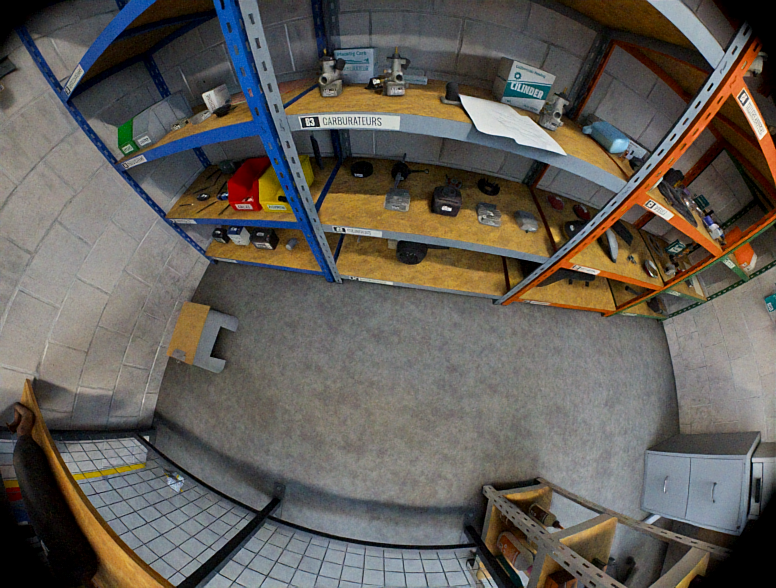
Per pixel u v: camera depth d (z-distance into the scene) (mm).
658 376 782
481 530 546
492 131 338
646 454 526
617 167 352
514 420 818
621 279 661
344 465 743
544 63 410
